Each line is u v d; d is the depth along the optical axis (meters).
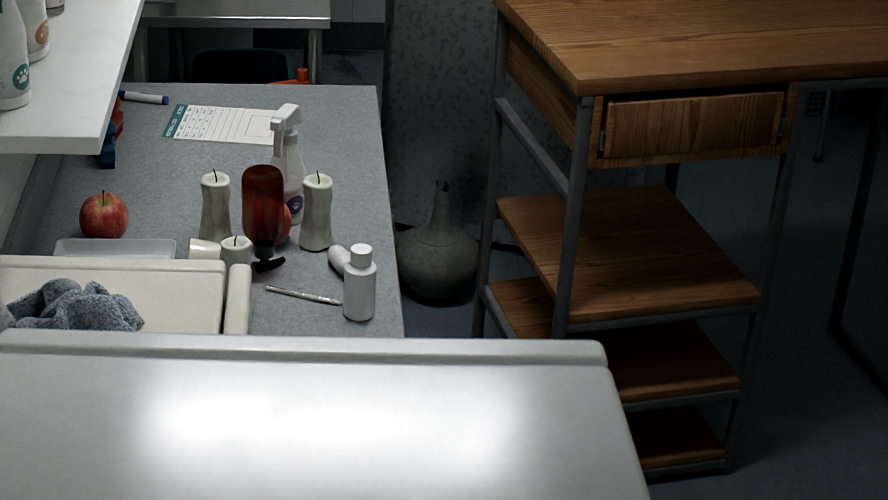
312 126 2.581
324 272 2.113
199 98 2.709
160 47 4.464
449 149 3.778
